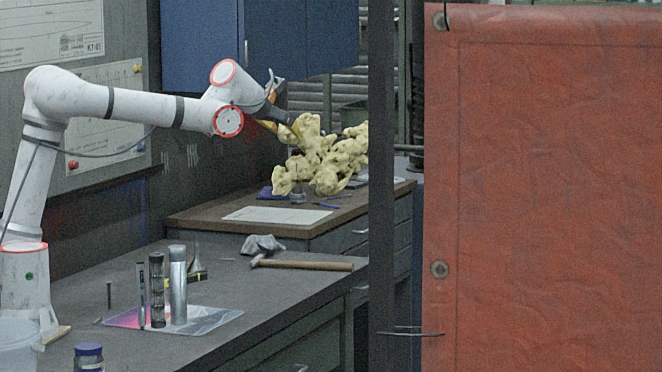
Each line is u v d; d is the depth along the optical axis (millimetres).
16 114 3923
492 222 1728
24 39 3932
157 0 4598
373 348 1806
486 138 1713
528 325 1731
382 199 1767
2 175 3886
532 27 1662
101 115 3498
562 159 1681
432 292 1769
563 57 1656
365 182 5194
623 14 1622
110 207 4432
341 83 11522
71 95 3456
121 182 4338
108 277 4123
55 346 3465
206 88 4574
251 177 5268
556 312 1716
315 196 5016
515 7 1666
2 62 3851
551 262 1709
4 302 3482
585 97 1657
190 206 4875
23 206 3582
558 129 1676
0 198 3884
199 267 4138
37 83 3518
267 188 4994
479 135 1715
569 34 1648
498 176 1716
